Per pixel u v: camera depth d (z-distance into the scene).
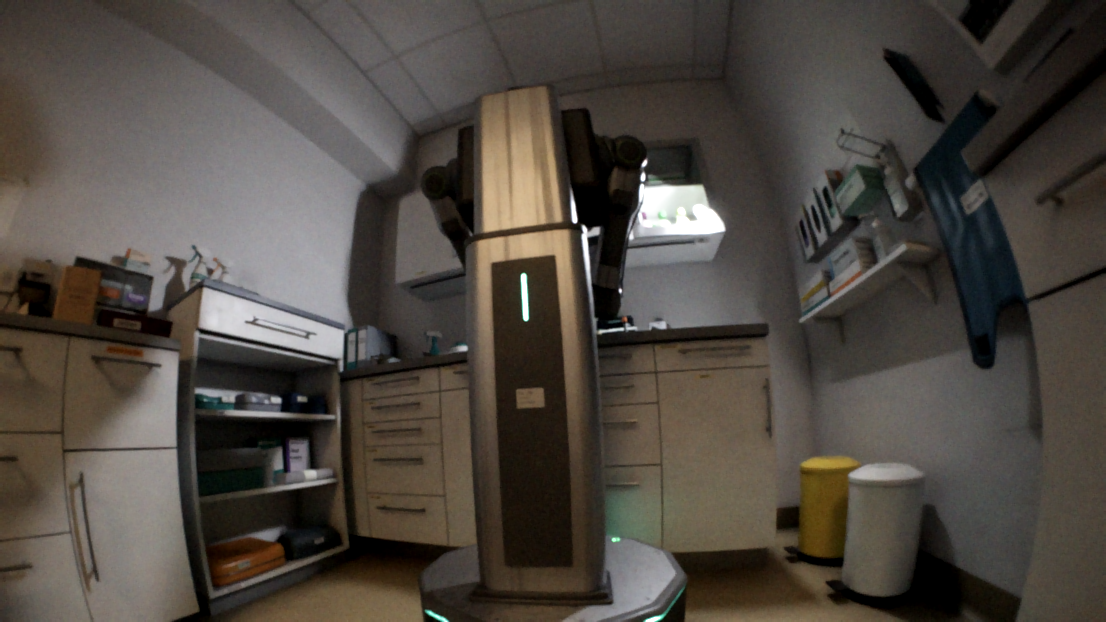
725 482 1.131
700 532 1.153
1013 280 0.236
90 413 0.489
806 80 0.792
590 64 1.606
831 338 1.254
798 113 0.973
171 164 0.820
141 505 0.611
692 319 1.688
